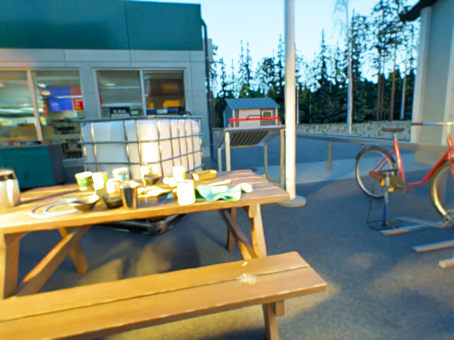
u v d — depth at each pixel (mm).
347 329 1280
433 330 1250
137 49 4961
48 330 828
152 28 4960
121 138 2428
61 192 1498
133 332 1324
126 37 4887
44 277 1279
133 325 850
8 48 4513
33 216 1098
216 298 942
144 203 1209
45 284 1774
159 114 4775
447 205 2915
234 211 1882
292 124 3067
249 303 934
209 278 1065
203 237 2390
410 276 1674
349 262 1867
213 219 2824
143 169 1666
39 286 1229
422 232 2283
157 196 1277
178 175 1598
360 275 1709
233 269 1122
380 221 2562
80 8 4652
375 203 3093
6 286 1060
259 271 1098
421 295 1494
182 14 5036
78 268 1846
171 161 2661
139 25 4903
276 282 1018
